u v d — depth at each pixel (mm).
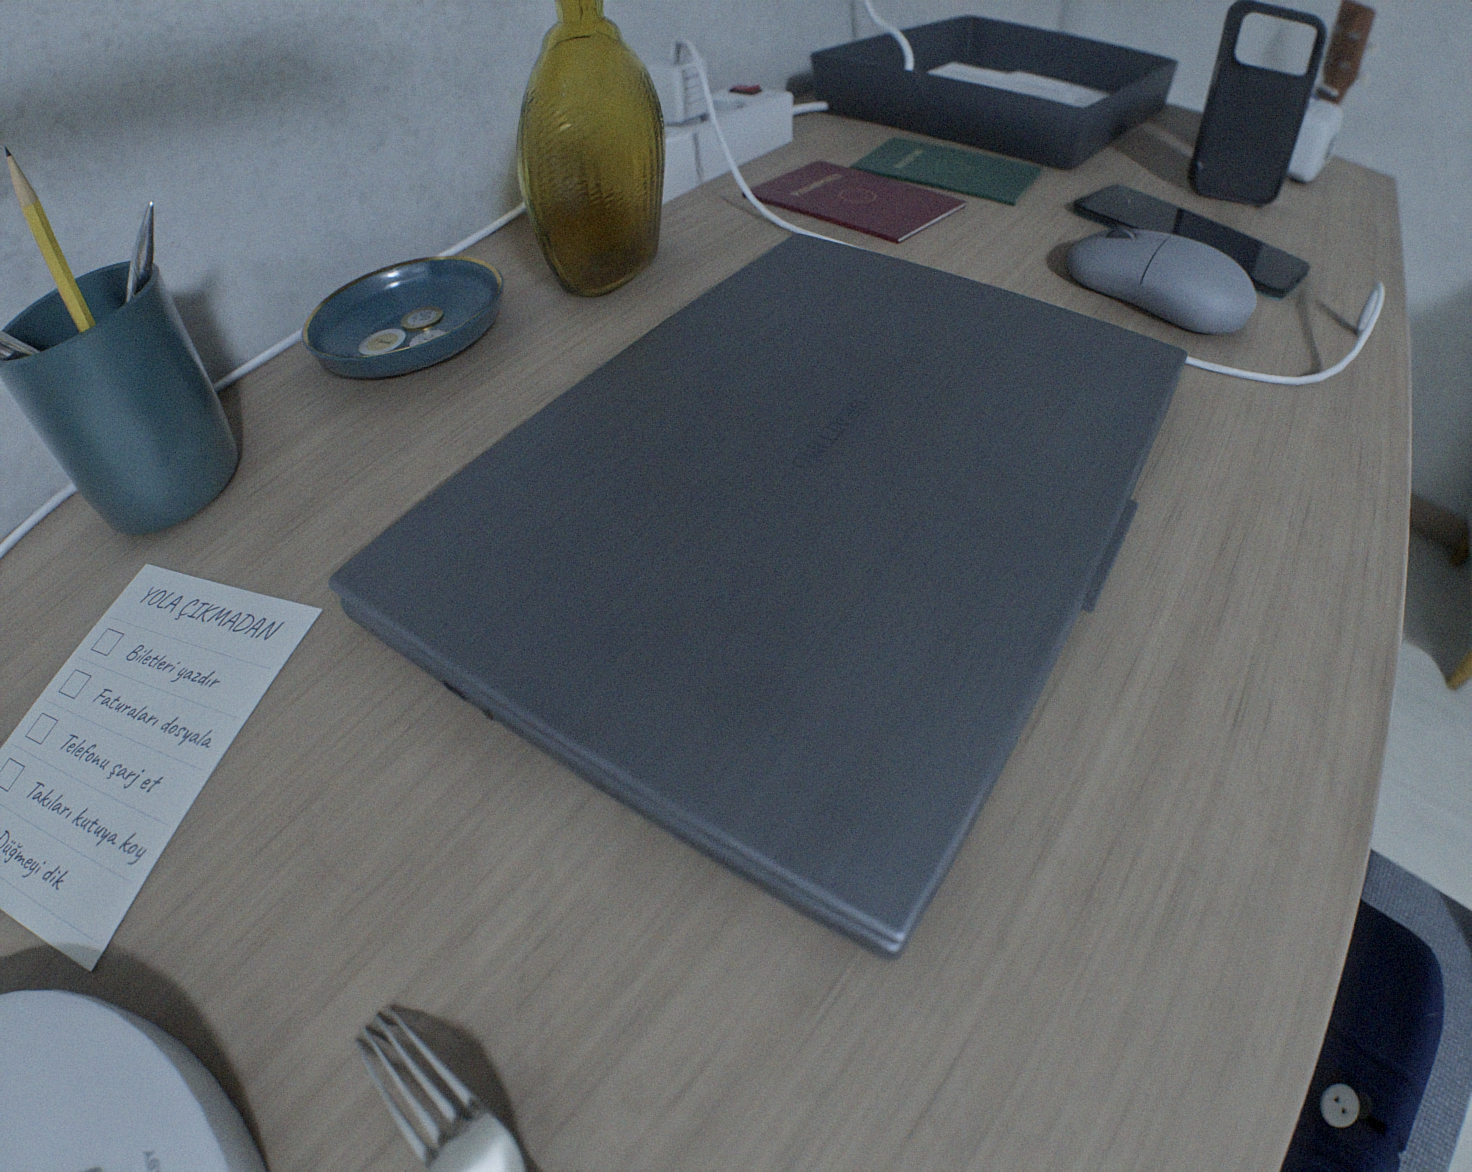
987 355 338
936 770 208
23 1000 161
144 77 283
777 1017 188
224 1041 177
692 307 369
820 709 221
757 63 639
